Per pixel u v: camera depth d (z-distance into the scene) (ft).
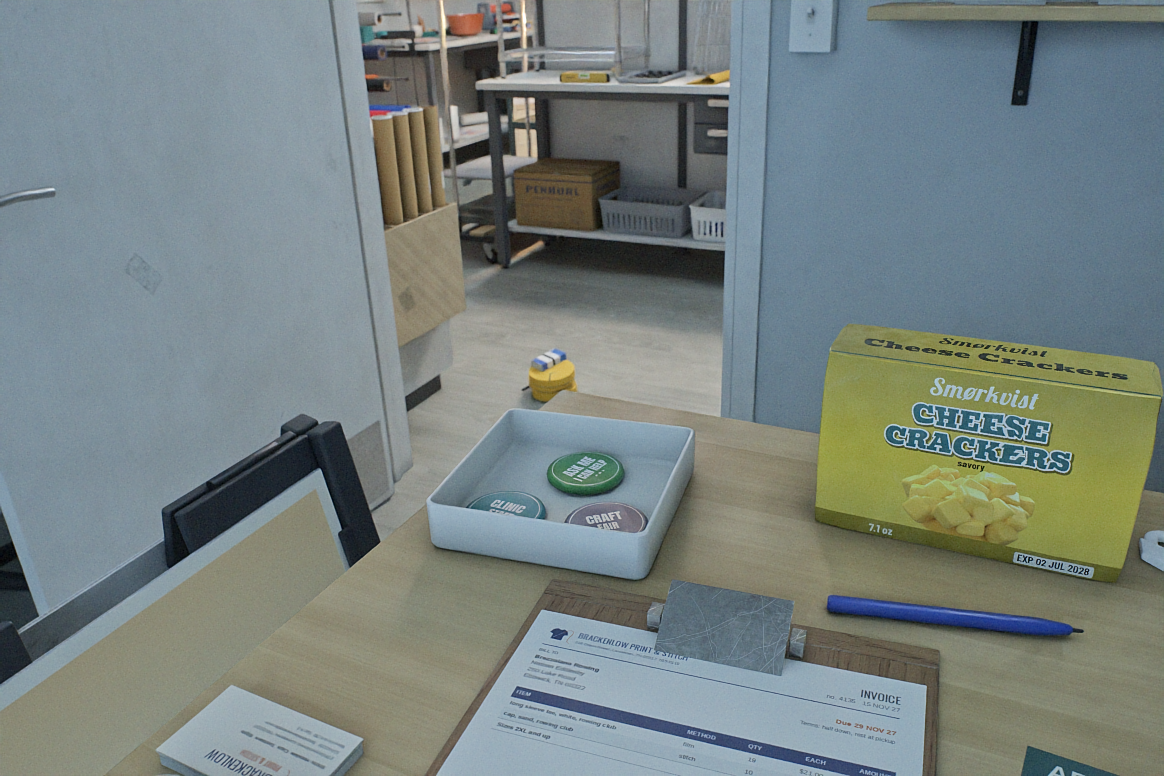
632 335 11.582
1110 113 4.722
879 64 5.136
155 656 2.347
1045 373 1.741
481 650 1.695
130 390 5.607
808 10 5.006
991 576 1.836
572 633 1.713
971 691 1.547
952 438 1.822
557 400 2.678
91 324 5.298
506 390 10.191
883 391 1.851
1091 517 1.758
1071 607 1.735
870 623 1.721
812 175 5.548
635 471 2.262
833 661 1.614
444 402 9.964
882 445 1.897
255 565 2.644
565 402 2.664
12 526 5.150
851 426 1.911
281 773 1.403
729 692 1.555
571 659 1.647
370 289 7.640
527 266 14.488
